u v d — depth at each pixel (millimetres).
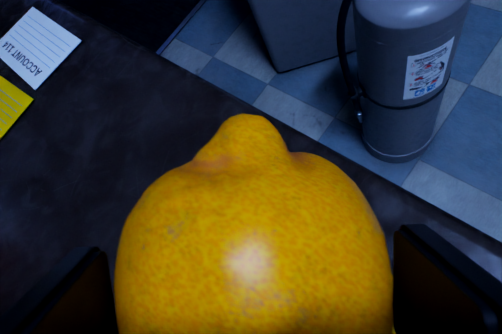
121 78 376
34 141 379
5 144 390
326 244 74
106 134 352
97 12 1883
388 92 796
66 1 2008
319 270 71
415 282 84
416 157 1107
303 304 69
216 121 319
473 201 1018
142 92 359
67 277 78
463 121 1112
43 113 392
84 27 430
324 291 71
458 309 67
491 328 59
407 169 1106
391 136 976
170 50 1618
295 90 1338
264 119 95
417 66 700
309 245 72
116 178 327
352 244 77
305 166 89
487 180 1028
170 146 323
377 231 87
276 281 68
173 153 319
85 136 359
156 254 75
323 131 1240
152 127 338
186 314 70
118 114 358
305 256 71
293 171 84
